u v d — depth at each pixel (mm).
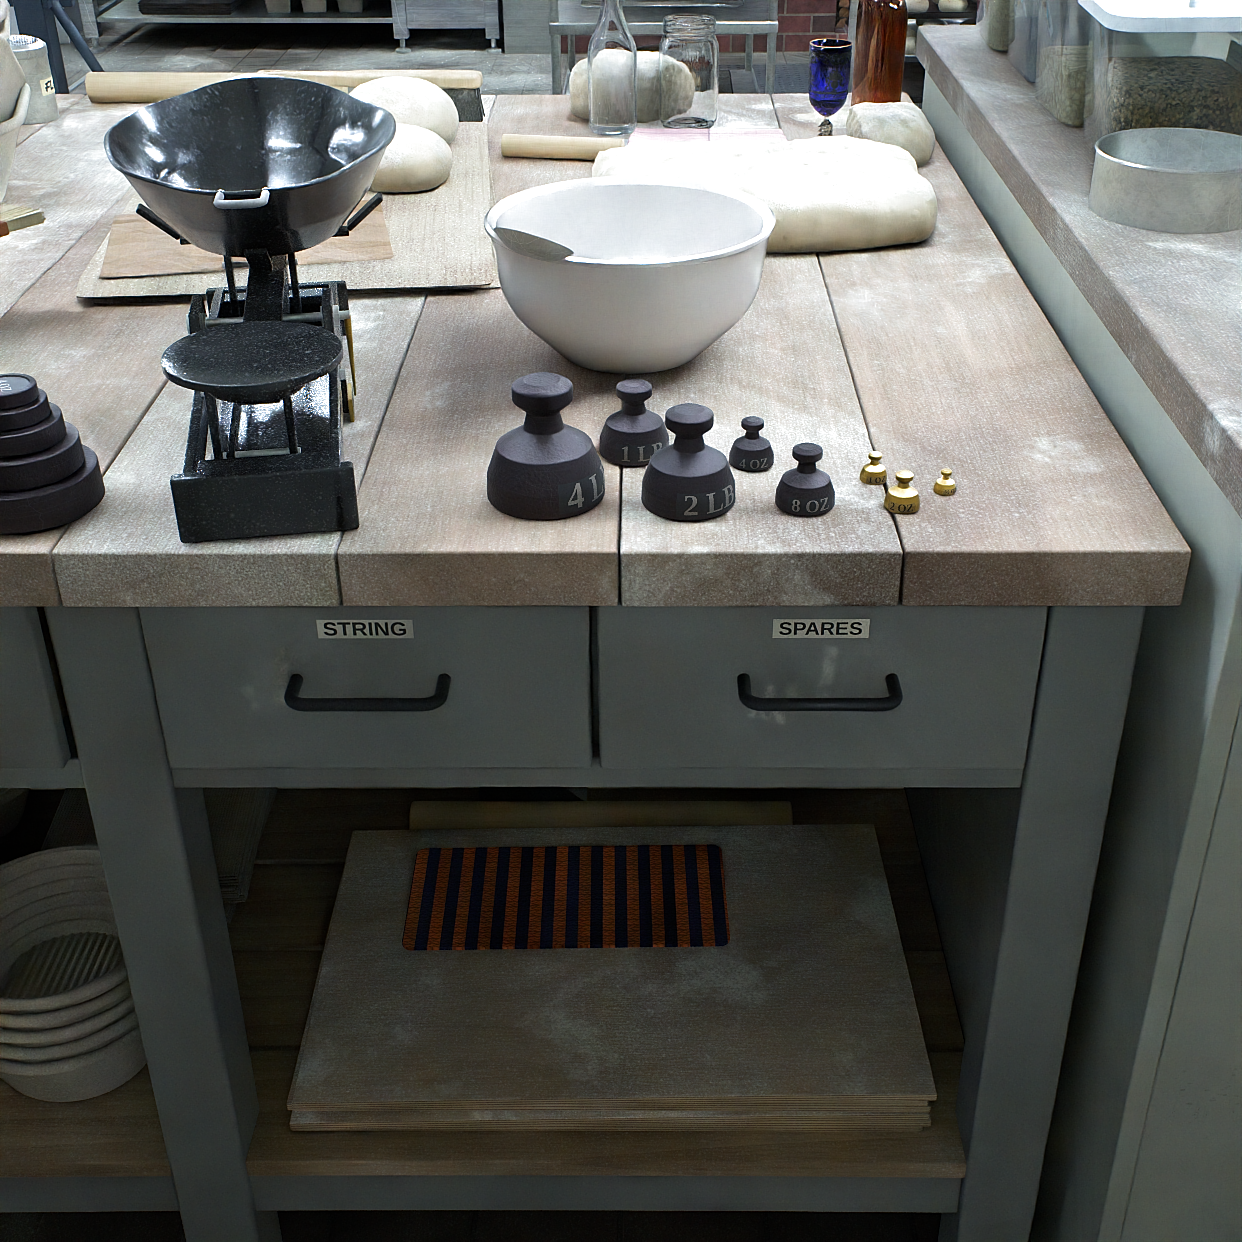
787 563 1087
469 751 1202
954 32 2170
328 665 1163
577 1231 1635
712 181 1637
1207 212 1382
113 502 1155
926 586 1096
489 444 1239
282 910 1765
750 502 1148
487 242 1621
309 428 1235
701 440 1120
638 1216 1650
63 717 1253
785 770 1232
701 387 1335
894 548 1086
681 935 1641
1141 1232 1377
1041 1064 1386
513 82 6249
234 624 1146
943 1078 1548
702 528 1114
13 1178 1488
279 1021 1620
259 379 1053
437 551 1088
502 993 1576
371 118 1363
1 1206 1509
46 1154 1479
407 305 1514
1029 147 1648
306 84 1446
